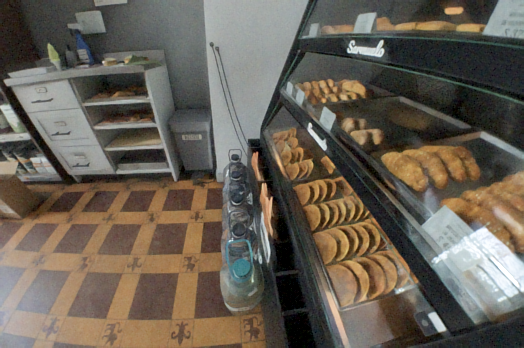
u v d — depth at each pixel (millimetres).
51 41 874
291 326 438
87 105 875
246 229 656
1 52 672
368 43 358
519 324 89
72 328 530
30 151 1061
